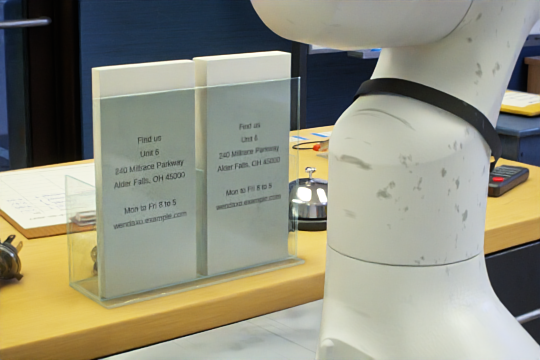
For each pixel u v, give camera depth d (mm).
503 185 1339
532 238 1246
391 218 664
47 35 3092
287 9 598
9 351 839
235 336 918
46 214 1217
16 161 5309
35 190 1327
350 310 692
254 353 881
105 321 899
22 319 898
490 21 662
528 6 677
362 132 671
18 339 853
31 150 3148
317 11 590
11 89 5228
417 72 697
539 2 692
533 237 1247
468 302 682
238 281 1007
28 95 3105
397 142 657
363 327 684
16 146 5290
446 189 660
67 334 871
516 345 676
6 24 2925
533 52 4401
